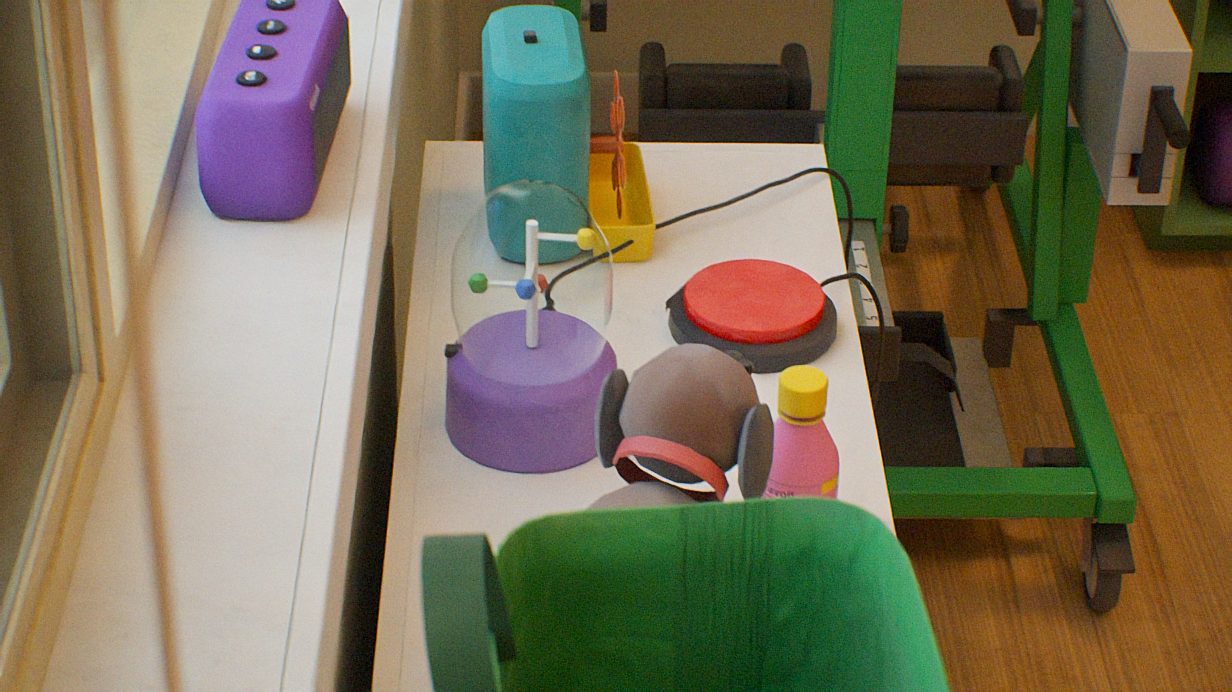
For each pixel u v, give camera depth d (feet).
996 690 8.851
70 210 4.564
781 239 6.633
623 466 5.081
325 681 4.462
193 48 6.090
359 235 5.562
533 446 5.672
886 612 3.379
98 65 6.003
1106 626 9.165
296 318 5.266
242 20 5.793
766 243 6.614
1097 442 9.204
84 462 4.633
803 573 3.519
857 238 8.212
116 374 4.964
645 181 6.649
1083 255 9.898
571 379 5.652
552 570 3.489
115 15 1.148
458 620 2.856
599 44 12.153
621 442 5.006
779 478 5.340
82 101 4.588
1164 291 11.167
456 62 11.796
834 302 6.370
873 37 7.947
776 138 8.929
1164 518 9.732
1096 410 9.381
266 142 5.468
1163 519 9.727
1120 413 10.341
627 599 3.549
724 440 4.933
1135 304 11.069
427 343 6.174
